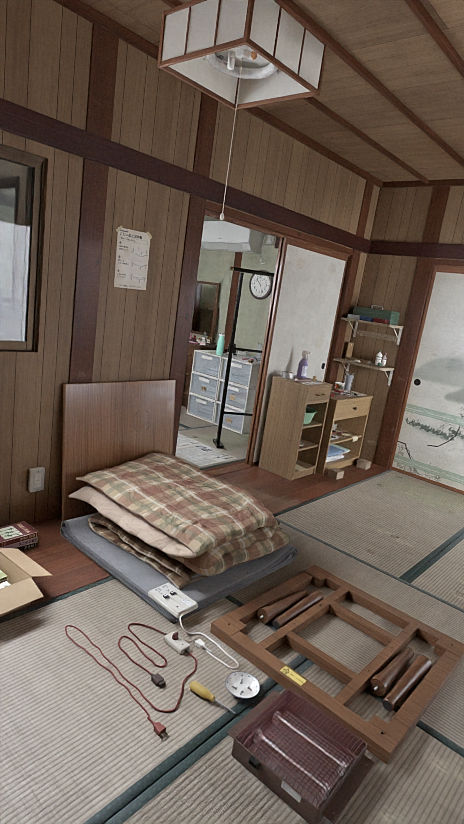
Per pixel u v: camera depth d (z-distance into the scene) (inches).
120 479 99.25
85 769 53.45
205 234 212.18
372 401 177.40
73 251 94.41
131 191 100.19
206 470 147.74
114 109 93.19
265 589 91.44
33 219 88.62
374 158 144.01
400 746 61.88
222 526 86.01
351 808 53.38
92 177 93.10
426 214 160.04
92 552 92.87
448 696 71.55
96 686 64.44
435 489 160.37
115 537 97.07
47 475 102.72
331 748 60.03
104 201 96.11
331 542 113.60
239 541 89.42
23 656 67.64
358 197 161.08
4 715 58.43
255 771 55.21
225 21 51.51
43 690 62.66
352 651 78.11
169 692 65.16
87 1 82.95
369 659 76.86
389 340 170.65
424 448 167.03
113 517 91.90
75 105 87.75
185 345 121.40
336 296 169.08
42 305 92.66
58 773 52.61
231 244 206.16
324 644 78.80
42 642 70.66
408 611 91.02
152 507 89.93
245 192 122.32
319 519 125.00
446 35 77.85
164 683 65.98
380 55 86.67
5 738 55.63
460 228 153.65
